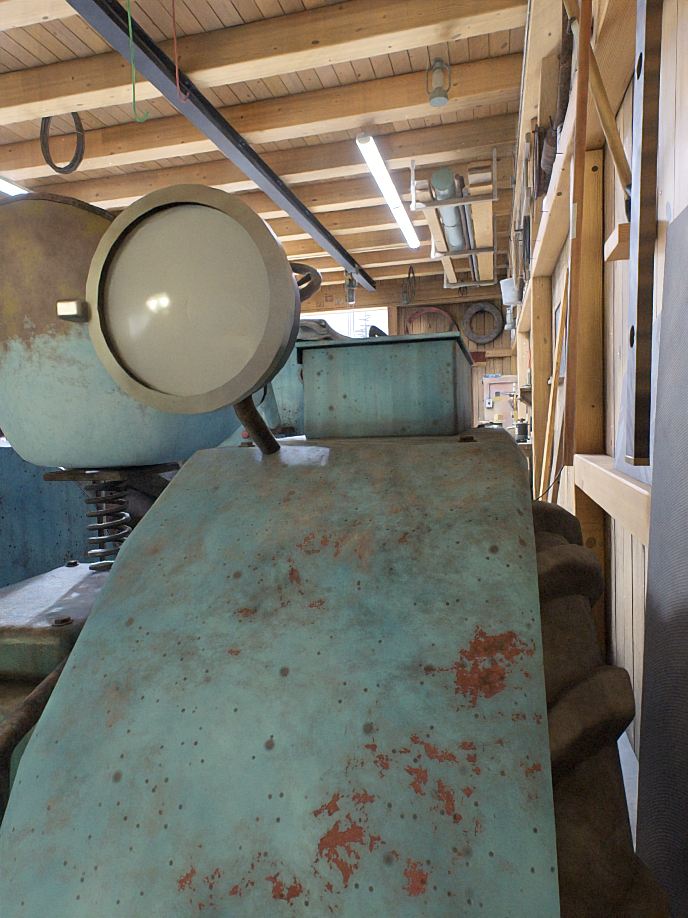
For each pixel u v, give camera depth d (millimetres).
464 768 279
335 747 296
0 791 510
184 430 889
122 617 374
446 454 442
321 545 380
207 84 4146
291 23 3812
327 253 8416
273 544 388
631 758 1877
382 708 304
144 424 857
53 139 5301
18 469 1241
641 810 870
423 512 387
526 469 427
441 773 279
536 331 4334
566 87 2641
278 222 7575
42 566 1301
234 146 4774
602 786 438
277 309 340
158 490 1107
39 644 699
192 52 3992
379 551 368
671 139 1394
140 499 2583
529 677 303
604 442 2300
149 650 354
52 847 306
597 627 2349
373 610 342
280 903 272
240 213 342
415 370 615
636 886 406
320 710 310
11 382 865
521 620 322
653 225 872
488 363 10387
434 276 10514
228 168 5839
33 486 1279
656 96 860
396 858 268
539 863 257
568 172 2440
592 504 2321
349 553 371
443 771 280
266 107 4796
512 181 5548
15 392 865
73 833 306
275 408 1646
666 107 1433
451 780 277
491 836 263
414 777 280
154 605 375
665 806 756
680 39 1324
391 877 266
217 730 314
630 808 1647
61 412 845
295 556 378
